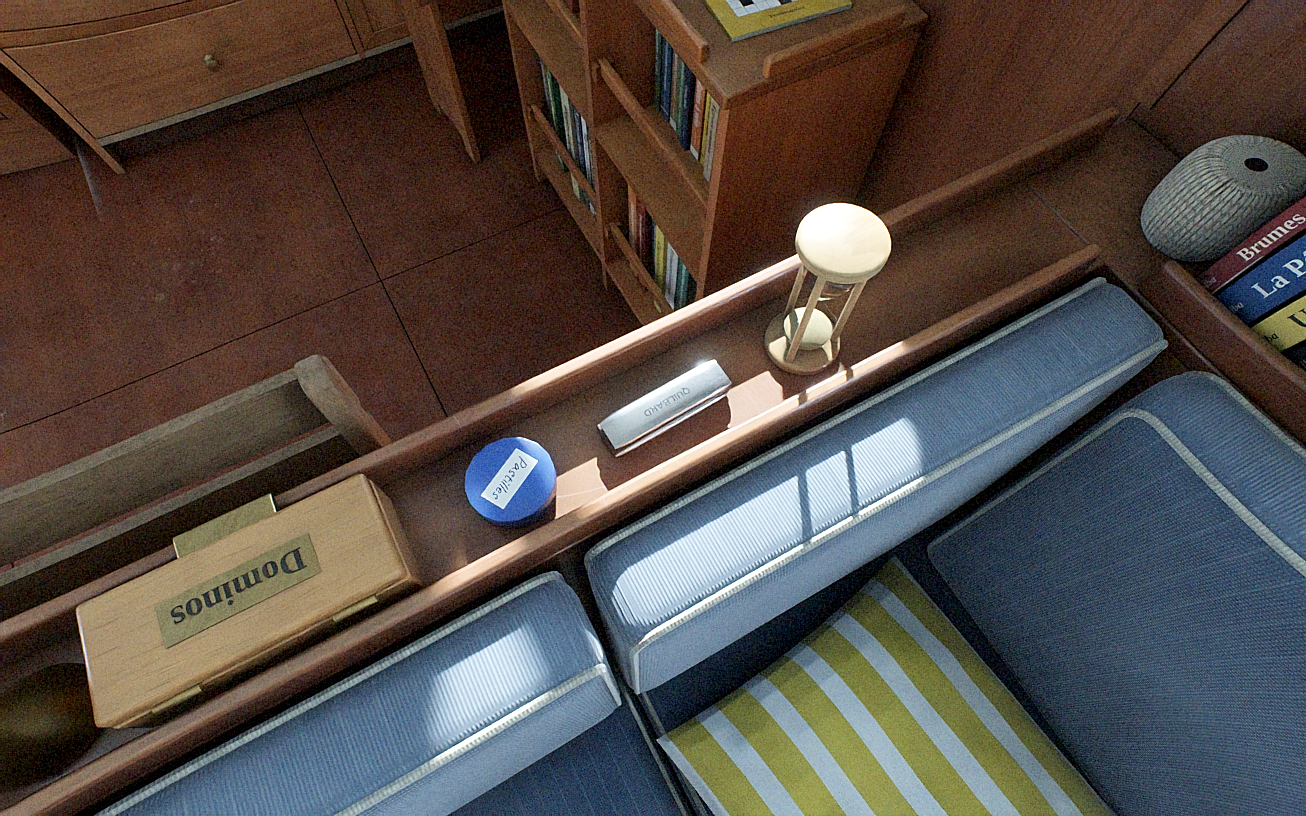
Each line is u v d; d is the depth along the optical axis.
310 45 1.695
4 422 1.439
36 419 1.442
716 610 0.454
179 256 1.619
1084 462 0.574
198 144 1.766
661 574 0.447
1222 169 0.518
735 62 0.752
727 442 0.461
